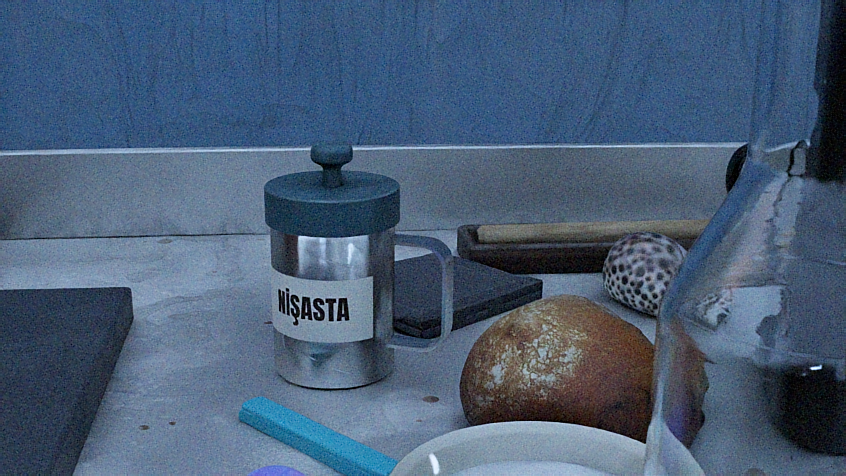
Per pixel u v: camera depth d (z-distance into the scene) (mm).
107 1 998
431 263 708
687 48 1107
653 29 1100
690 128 1144
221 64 1058
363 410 517
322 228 508
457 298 641
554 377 458
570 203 844
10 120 1026
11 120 1026
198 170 793
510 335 480
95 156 779
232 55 1058
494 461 430
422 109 1097
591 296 688
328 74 1059
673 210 858
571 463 428
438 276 679
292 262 522
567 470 415
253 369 563
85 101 1022
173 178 792
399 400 529
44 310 576
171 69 1035
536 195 837
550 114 1133
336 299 522
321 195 515
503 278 684
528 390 460
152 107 1042
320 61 1055
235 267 734
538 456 432
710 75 1130
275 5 1043
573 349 463
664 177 848
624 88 1120
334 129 1079
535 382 460
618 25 1101
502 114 1115
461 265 708
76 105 1023
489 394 471
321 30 1052
